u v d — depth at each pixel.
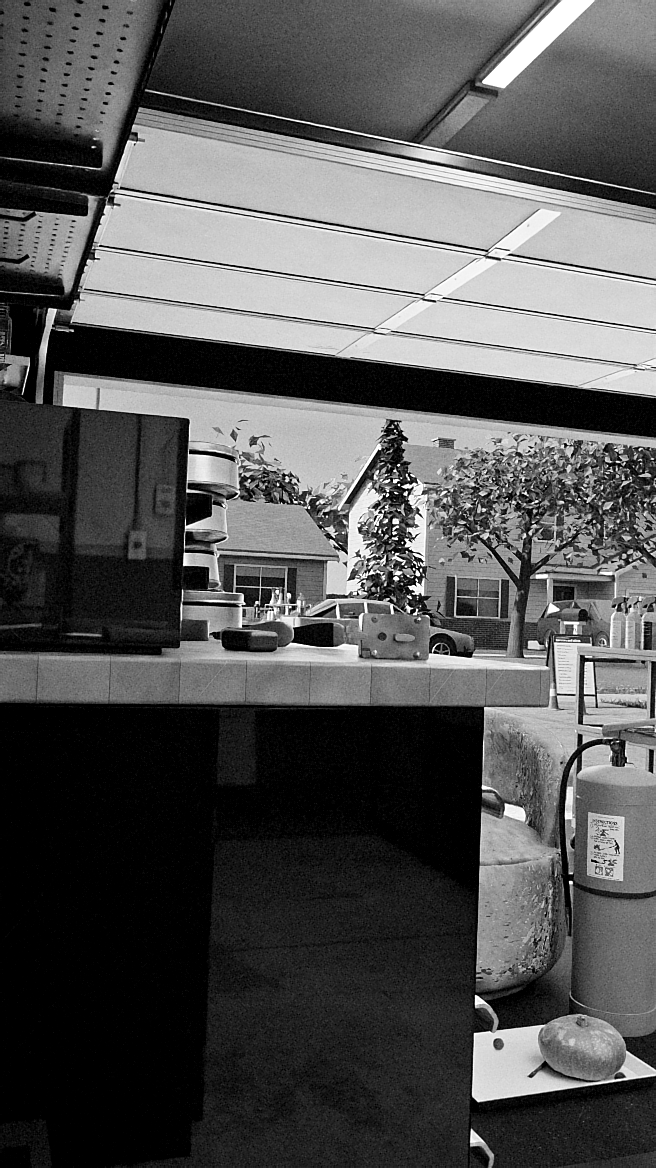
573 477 15.577
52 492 0.575
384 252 3.613
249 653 0.668
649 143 3.230
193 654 0.619
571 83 2.890
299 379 5.444
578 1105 2.055
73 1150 0.552
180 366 5.235
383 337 4.707
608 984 2.424
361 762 0.613
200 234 3.508
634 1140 1.922
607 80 2.866
